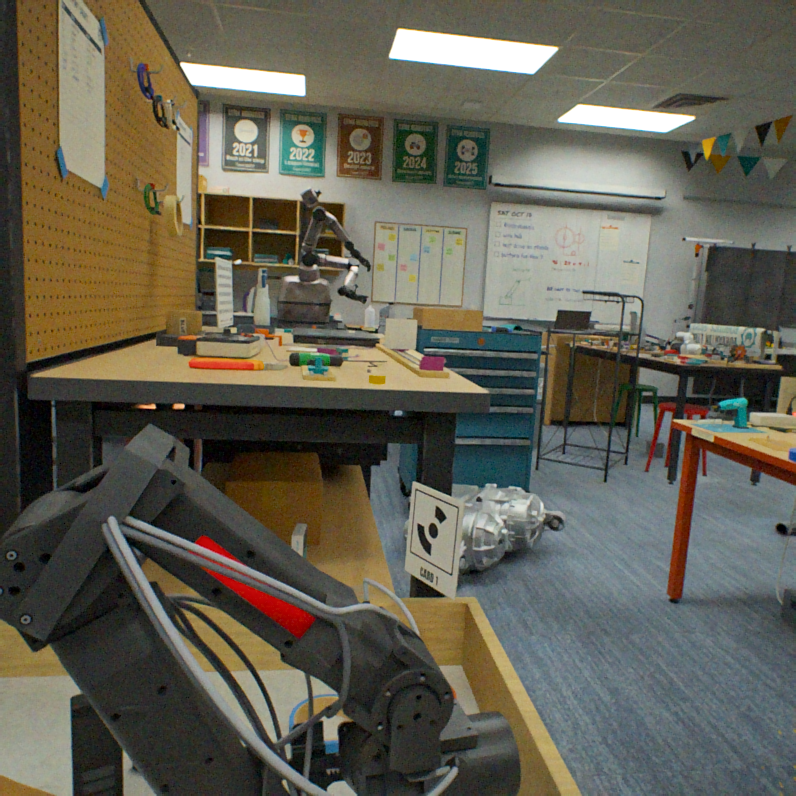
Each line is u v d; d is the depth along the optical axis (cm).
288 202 648.2
